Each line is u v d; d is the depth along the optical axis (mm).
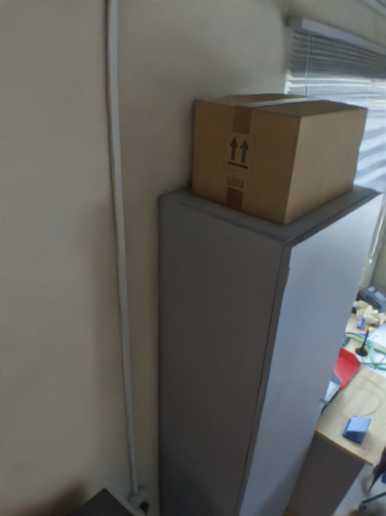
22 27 660
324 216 1010
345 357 2236
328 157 991
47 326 980
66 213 903
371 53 1813
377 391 2031
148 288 1212
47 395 1063
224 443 1282
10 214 805
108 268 1060
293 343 1088
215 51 1057
